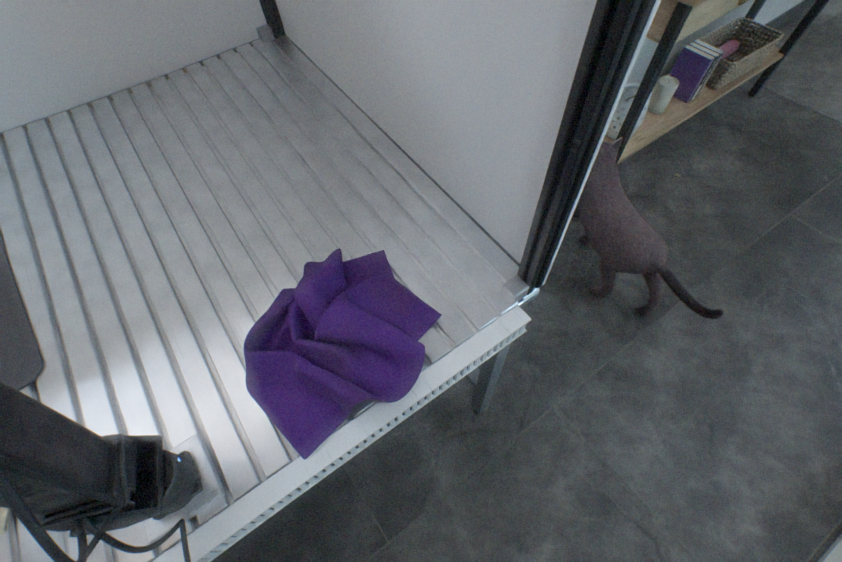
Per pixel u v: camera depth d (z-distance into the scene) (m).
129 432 0.576
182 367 0.621
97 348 0.654
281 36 1.083
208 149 0.870
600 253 1.365
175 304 0.679
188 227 0.762
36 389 0.627
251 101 0.948
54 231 0.770
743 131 1.885
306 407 0.581
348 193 0.788
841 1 2.350
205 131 0.902
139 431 0.576
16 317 0.674
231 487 0.533
